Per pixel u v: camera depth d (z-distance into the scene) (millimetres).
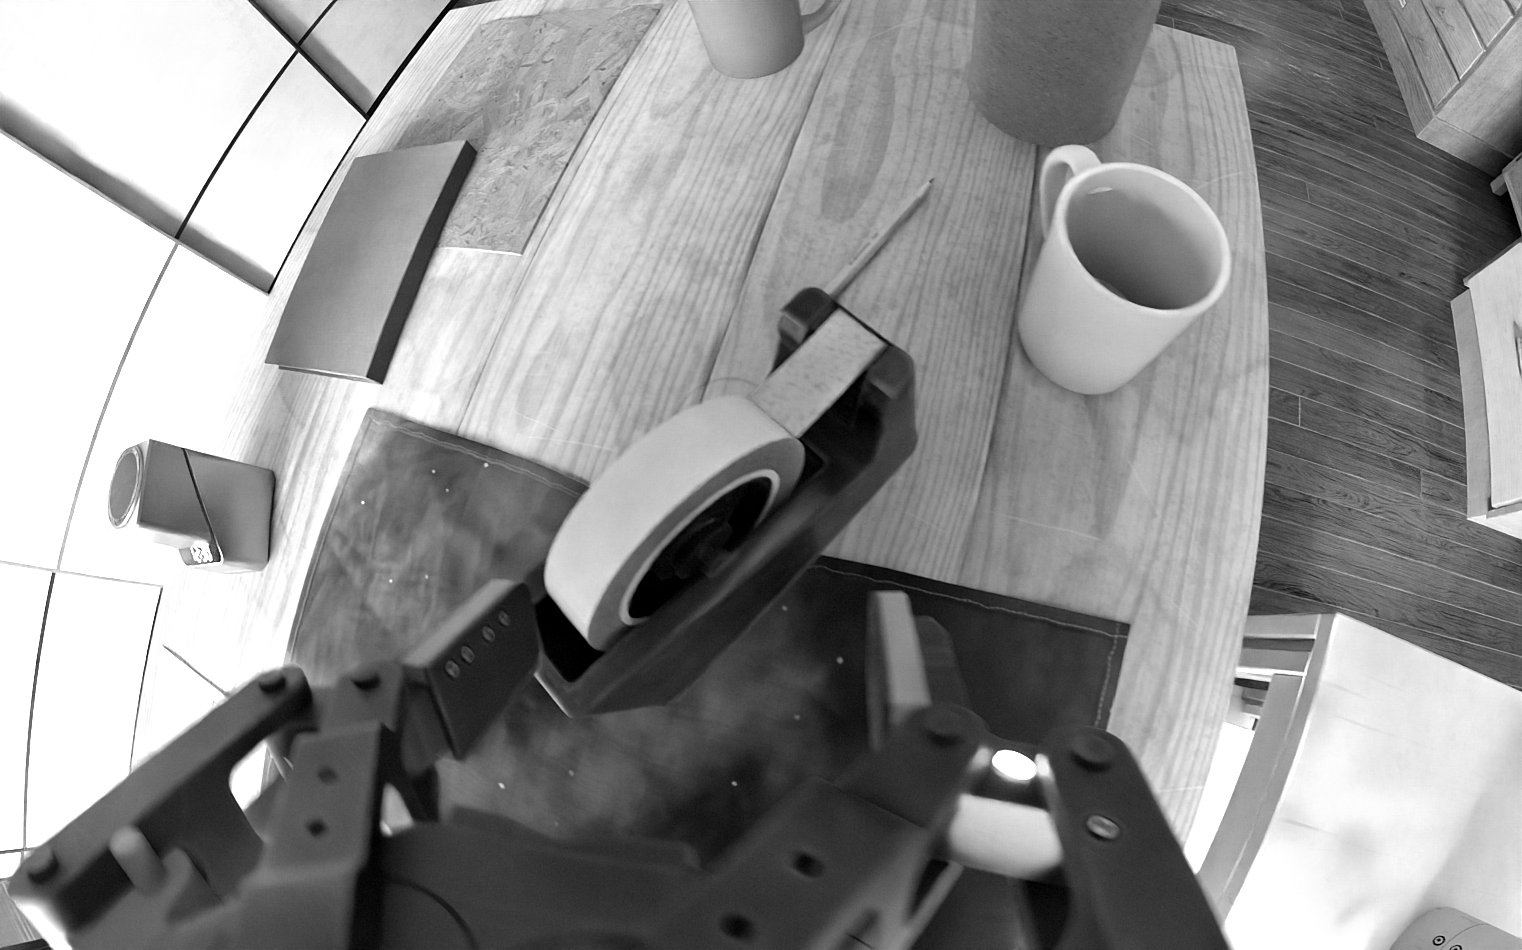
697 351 340
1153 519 265
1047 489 281
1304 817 224
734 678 287
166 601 397
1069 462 281
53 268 875
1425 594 750
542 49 455
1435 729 211
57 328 924
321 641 344
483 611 109
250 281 1483
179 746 61
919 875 68
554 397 352
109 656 1189
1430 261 887
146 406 1223
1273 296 968
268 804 74
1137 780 56
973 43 310
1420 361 852
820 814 53
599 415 342
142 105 971
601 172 395
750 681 285
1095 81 269
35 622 957
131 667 1264
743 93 390
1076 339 242
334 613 347
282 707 76
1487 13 601
